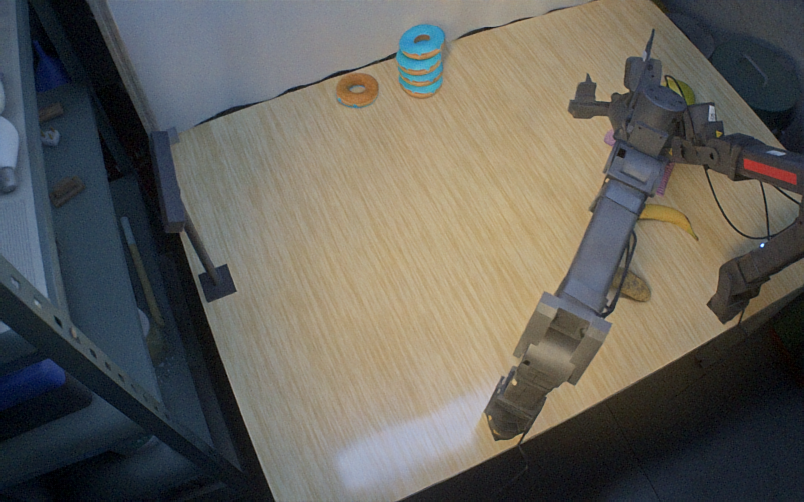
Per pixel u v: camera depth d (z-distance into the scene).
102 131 1.559
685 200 1.313
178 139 1.370
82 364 0.734
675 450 1.818
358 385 1.120
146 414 0.940
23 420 0.951
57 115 1.327
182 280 1.994
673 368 1.947
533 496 1.762
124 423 1.010
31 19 1.423
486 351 1.151
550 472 1.796
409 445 1.068
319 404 1.102
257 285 1.213
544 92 1.454
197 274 1.223
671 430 1.849
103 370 0.774
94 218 1.204
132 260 1.599
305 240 1.261
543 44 1.533
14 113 0.846
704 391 1.908
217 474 1.388
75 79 1.391
